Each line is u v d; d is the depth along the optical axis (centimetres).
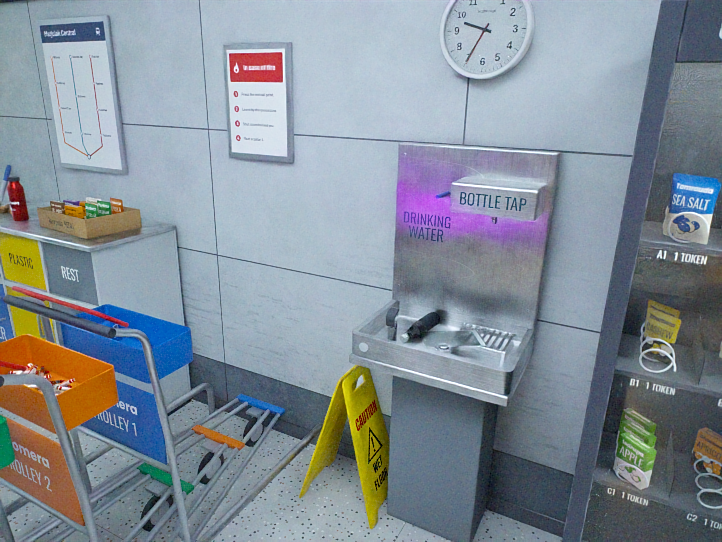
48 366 169.1
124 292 241.9
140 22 239.3
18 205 259.9
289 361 253.2
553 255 180.2
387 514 217.9
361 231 214.0
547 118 169.2
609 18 153.9
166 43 235.4
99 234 237.3
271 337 254.5
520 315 186.3
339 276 225.4
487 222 182.7
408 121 191.7
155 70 242.9
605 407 113.3
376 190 205.6
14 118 304.3
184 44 230.8
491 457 211.5
